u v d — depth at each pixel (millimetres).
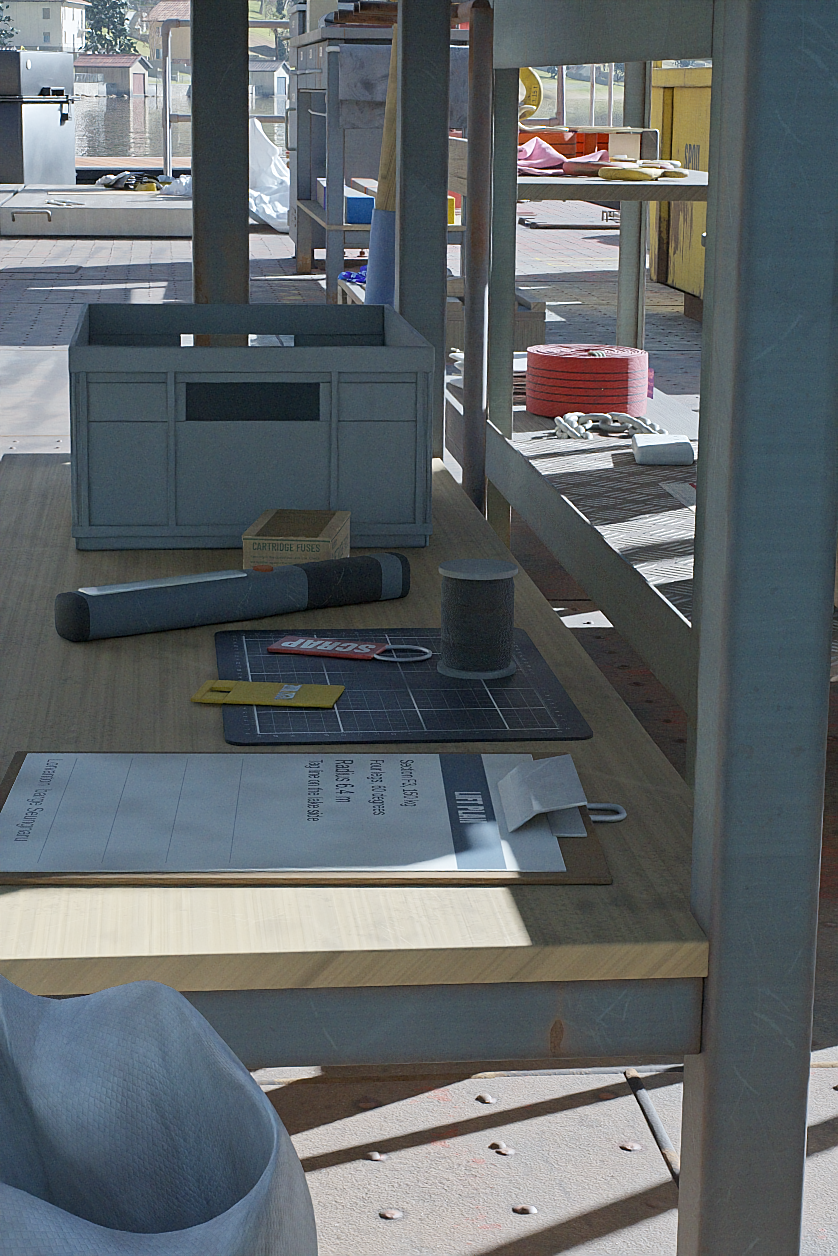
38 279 8016
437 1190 1423
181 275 8269
